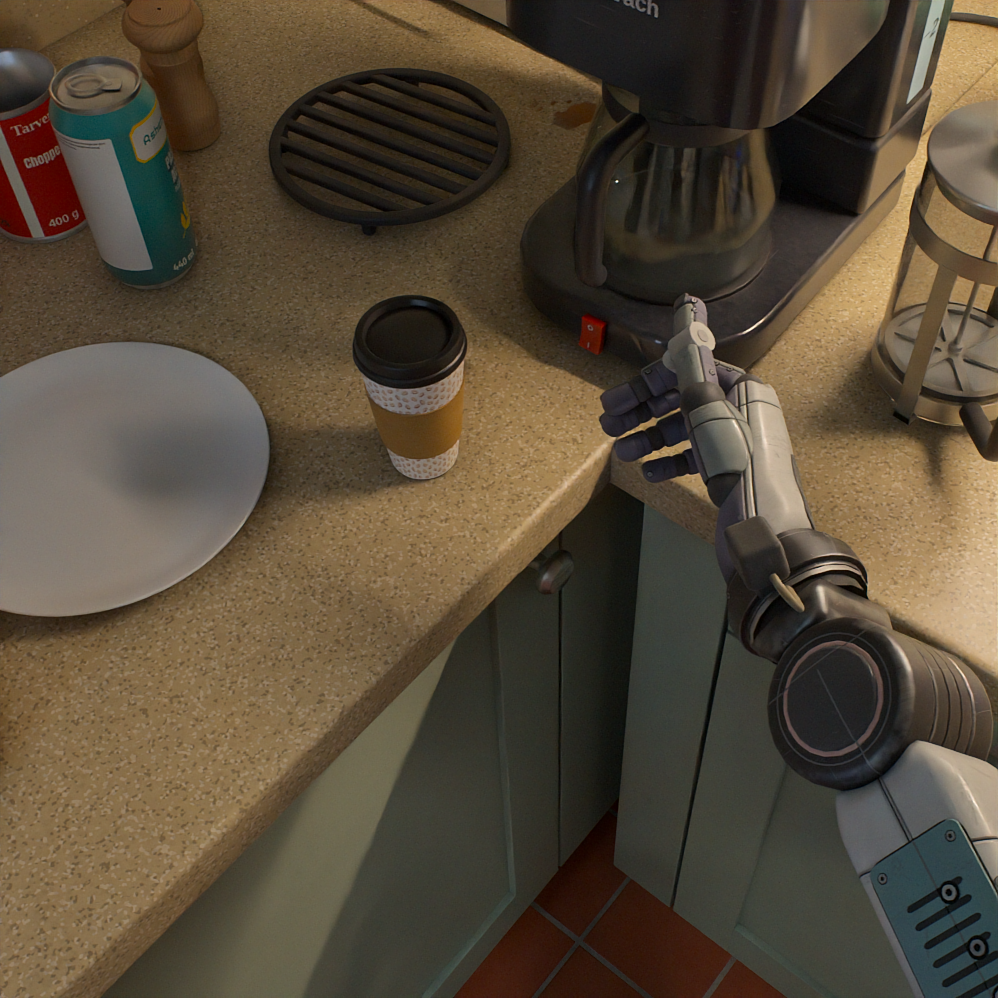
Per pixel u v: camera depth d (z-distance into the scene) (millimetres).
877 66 806
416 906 1135
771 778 1063
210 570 768
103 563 761
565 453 821
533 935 1546
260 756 695
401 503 797
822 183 892
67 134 806
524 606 958
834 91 838
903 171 927
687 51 668
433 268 924
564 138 1013
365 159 978
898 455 818
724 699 1029
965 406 803
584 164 747
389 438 775
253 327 890
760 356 870
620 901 1570
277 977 963
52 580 754
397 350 727
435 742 976
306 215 959
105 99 804
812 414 839
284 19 1113
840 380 857
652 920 1556
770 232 882
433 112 1005
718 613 952
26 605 738
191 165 995
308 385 857
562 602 1019
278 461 818
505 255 932
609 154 741
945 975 469
